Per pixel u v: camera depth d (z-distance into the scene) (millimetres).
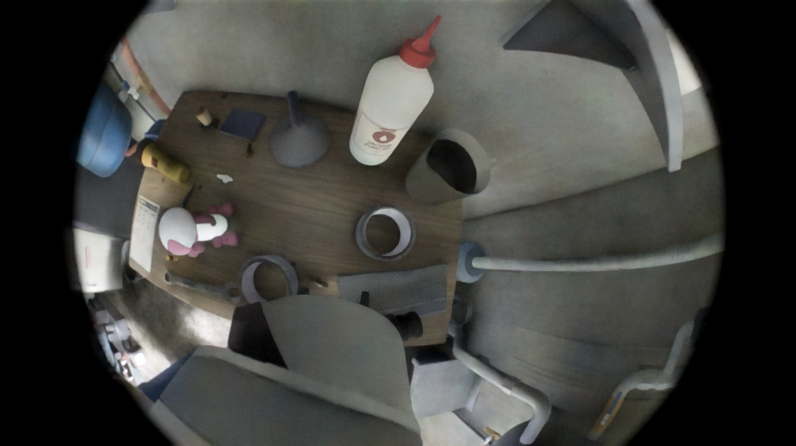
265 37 190
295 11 157
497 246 953
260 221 297
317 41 218
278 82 300
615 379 181
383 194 383
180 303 674
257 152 311
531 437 198
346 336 55
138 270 148
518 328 679
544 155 421
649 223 266
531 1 107
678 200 152
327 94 344
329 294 316
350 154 375
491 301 887
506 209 908
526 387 334
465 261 793
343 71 285
